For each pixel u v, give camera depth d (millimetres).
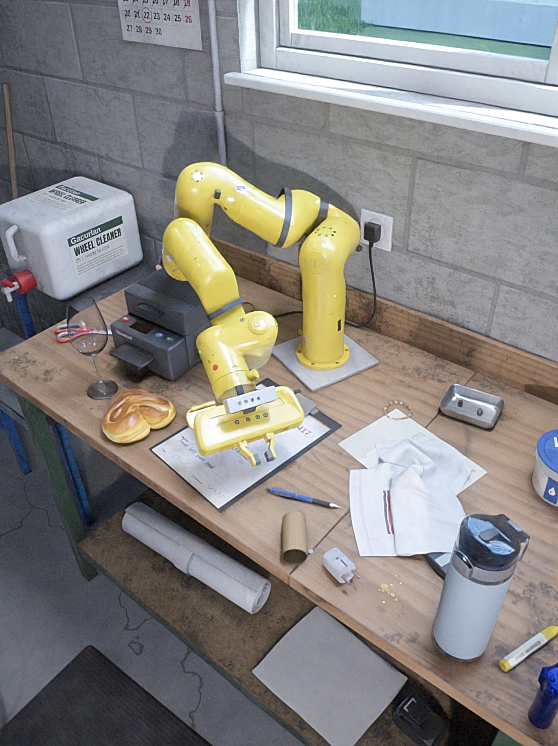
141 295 1453
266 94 1473
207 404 1137
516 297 1312
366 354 1495
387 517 1119
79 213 1833
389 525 1104
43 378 1472
